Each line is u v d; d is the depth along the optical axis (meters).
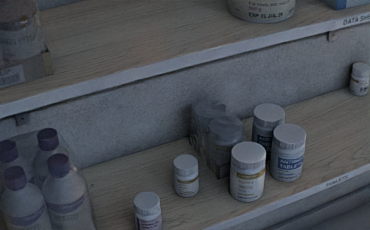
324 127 1.197
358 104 1.264
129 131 1.112
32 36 0.687
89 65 0.741
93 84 0.717
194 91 1.130
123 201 1.030
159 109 1.116
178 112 1.141
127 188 1.058
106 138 1.096
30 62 0.700
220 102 1.110
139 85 1.064
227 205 1.016
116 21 0.846
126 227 0.976
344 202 1.569
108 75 0.721
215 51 0.775
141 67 0.736
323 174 1.075
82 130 1.061
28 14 0.691
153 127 1.133
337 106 1.259
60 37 0.810
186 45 0.778
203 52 0.767
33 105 0.693
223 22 0.833
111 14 0.867
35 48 0.698
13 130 0.992
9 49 0.685
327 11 0.864
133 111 1.090
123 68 0.732
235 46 0.786
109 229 0.973
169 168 1.103
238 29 0.814
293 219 1.508
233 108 1.202
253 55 1.148
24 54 0.691
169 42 0.786
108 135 1.094
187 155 1.027
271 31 0.808
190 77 1.107
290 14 0.840
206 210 1.007
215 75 1.132
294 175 1.052
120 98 1.061
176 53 0.760
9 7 0.707
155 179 1.078
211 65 1.114
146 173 1.092
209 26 0.824
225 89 1.163
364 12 0.865
